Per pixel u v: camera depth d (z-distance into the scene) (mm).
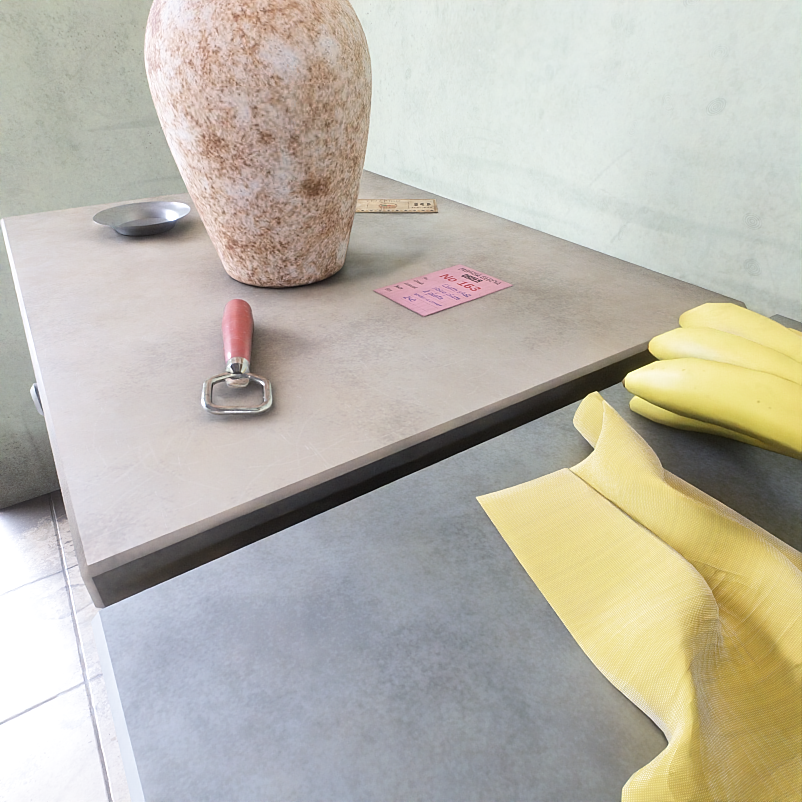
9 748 1021
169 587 242
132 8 1199
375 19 802
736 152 461
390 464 326
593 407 300
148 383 379
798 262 447
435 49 718
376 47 820
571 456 314
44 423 1487
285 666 212
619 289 510
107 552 258
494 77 651
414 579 245
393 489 292
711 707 191
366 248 606
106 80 1231
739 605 223
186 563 277
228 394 368
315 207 467
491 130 680
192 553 276
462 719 195
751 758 182
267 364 400
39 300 495
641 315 465
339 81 421
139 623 227
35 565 1367
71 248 610
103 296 502
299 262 497
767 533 264
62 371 393
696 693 180
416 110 787
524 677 208
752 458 312
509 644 219
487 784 179
